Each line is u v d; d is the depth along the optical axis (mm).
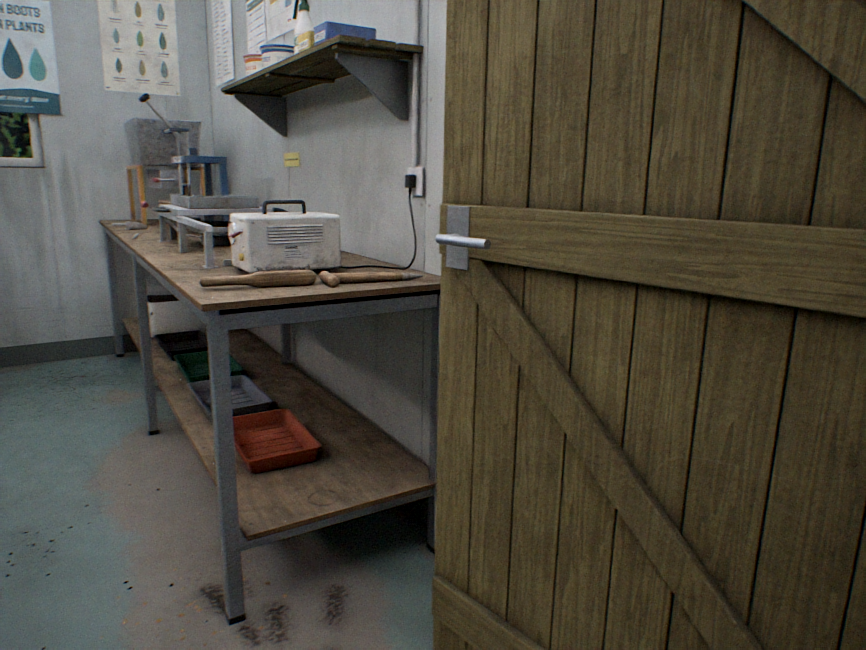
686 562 930
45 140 3532
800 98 751
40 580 1751
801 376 793
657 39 873
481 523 1291
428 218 1857
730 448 875
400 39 1888
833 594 799
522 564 1218
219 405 1462
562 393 1063
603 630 1090
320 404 2479
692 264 859
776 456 830
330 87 2362
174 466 2451
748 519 869
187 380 2702
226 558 1550
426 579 1790
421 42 1790
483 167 1157
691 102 849
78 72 3549
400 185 1981
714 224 829
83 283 3778
